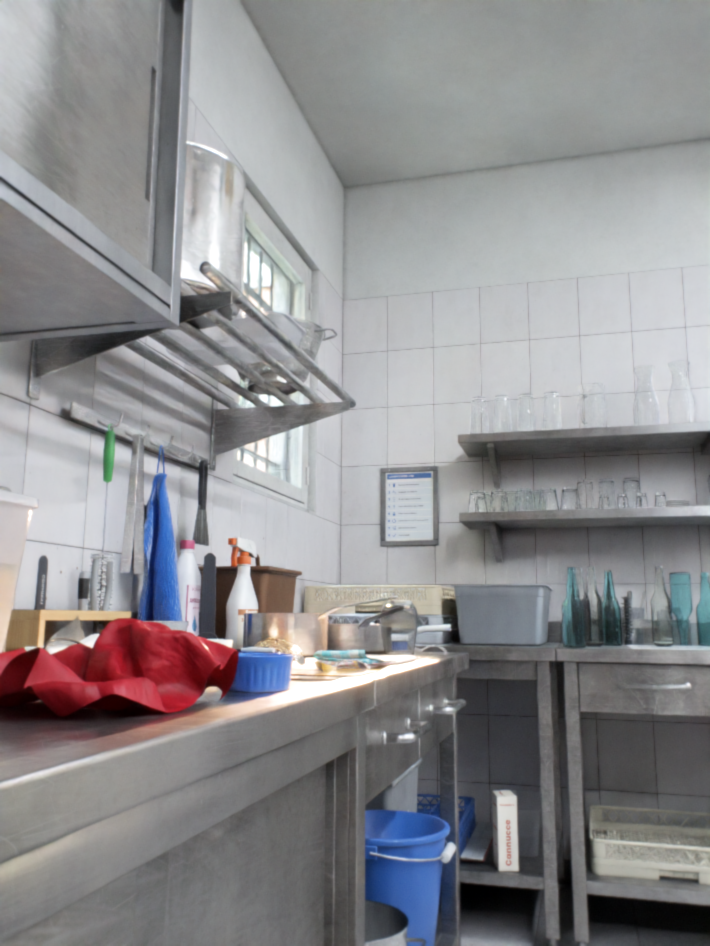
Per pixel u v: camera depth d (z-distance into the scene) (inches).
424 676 61.03
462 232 143.13
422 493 136.83
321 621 71.09
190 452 84.45
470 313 140.26
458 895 79.16
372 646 78.63
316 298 133.32
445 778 80.71
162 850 24.08
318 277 133.87
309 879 39.76
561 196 139.65
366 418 141.83
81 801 19.58
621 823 117.33
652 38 111.89
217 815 27.67
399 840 70.92
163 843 24.15
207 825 26.93
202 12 94.32
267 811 34.98
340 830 44.03
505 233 141.08
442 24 109.34
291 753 34.69
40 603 55.31
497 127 131.87
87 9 46.31
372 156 140.23
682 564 124.83
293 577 88.64
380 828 81.28
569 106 126.48
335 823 44.16
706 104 126.01
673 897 94.62
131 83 50.61
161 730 24.65
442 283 142.47
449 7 106.34
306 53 115.02
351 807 44.09
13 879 17.93
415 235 145.30
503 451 130.66
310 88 122.51
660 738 121.59
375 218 147.86
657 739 121.67
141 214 51.08
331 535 134.46
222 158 63.91
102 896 21.65
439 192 145.53
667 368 130.35
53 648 43.58
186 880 27.87
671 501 121.66
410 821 80.88
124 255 48.33
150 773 22.66
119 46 49.45
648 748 121.78
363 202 149.02
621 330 133.22
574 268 136.94
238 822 32.09
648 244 134.47
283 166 118.89
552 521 121.77
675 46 113.43
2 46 39.20
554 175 140.60
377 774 51.90
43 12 42.40
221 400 89.38
